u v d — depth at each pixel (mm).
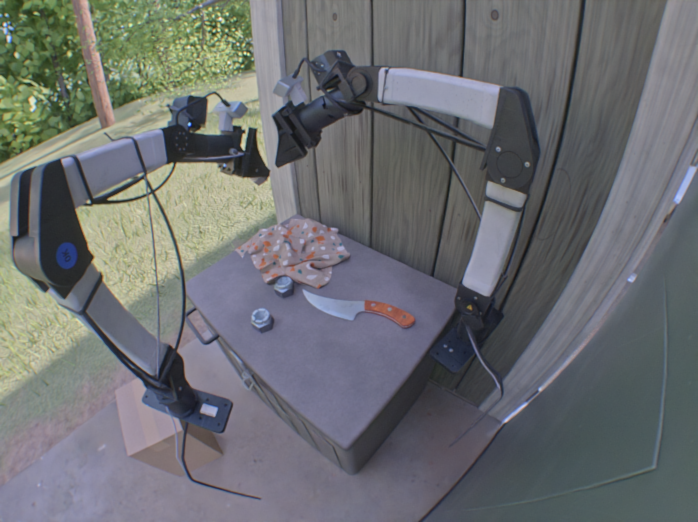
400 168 644
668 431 102
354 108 460
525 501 221
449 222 631
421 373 682
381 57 516
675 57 180
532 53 334
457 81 313
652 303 235
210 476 684
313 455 785
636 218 324
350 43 537
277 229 837
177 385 366
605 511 105
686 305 158
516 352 669
